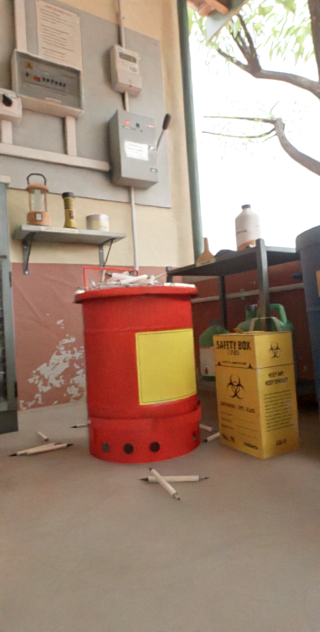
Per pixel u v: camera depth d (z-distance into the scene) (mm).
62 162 1754
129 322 921
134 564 522
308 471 796
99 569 516
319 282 893
